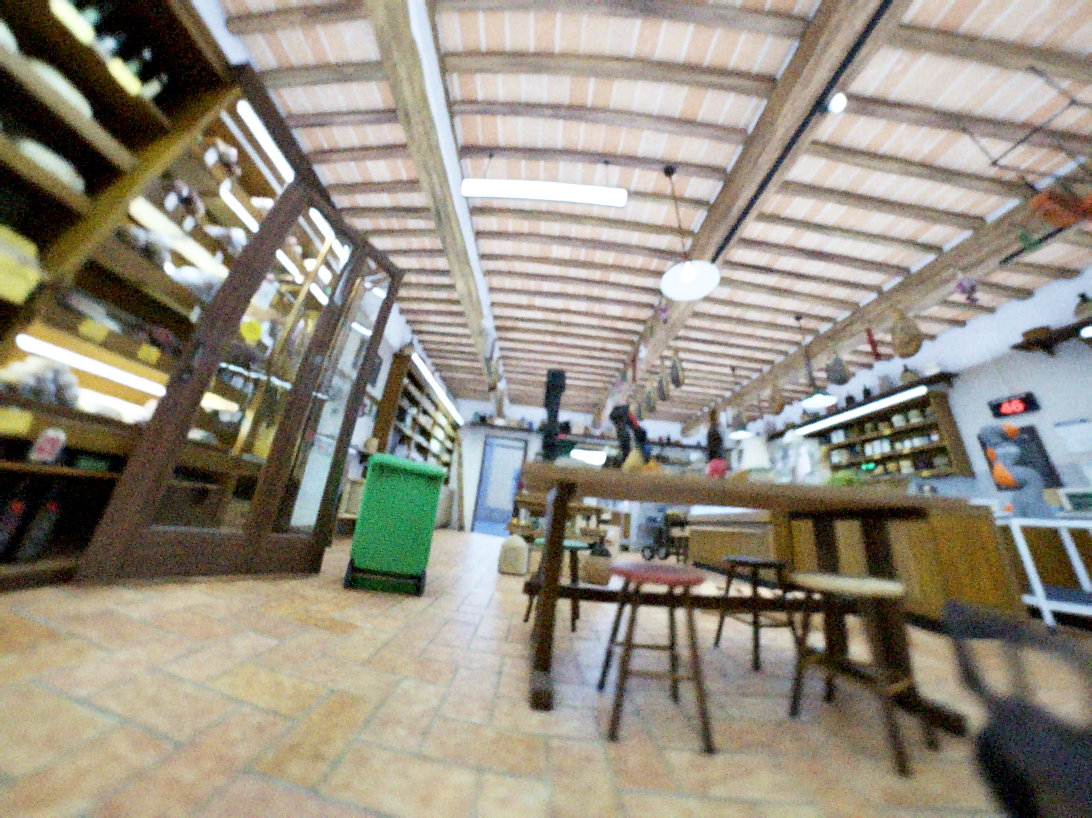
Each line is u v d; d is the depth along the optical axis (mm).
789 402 5699
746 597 1120
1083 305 1988
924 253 2263
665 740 709
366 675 848
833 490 908
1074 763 302
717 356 4514
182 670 663
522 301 4141
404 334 4923
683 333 4236
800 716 812
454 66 1706
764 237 2580
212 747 488
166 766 431
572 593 1165
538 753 638
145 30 1072
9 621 644
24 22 781
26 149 783
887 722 634
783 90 1449
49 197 908
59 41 829
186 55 1160
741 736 726
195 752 469
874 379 4015
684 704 880
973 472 2735
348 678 812
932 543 1685
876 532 1050
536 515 5291
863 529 1105
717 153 2016
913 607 1688
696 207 2395
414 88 1616
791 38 1337
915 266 2440
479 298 3644
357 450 3712
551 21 1494
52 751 399
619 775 588
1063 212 1106
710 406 6376
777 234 2519
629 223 2715
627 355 4897
